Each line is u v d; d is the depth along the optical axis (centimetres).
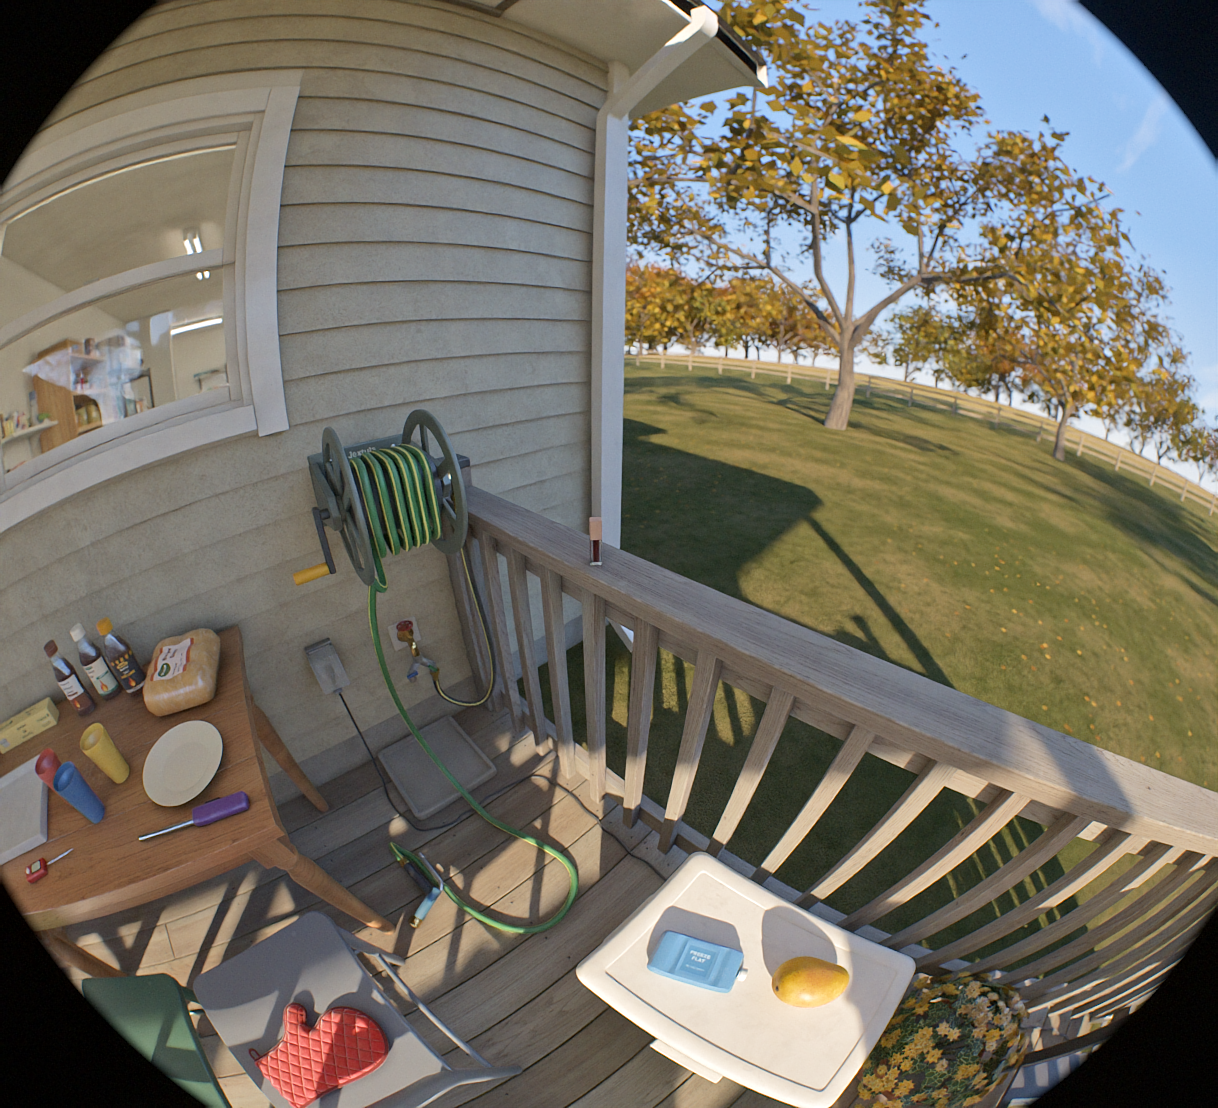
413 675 117.9
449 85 67.1
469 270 100.9
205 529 69.4
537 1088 32.9
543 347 129.5
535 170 100.5
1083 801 21.7
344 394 88.8
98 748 26.1
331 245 71.2
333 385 86.0
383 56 48.7
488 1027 48.1
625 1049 45.3
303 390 80.5
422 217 84.5
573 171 108.9
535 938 74.5
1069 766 26.5
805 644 55.5
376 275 82.6
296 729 98.2
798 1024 32.0
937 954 40.3
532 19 63.5
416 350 99.1
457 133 77.5
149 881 18.5
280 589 88.7
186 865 25.0
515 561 94.9
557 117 95.4
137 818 25.9
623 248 134.6
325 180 61.1
